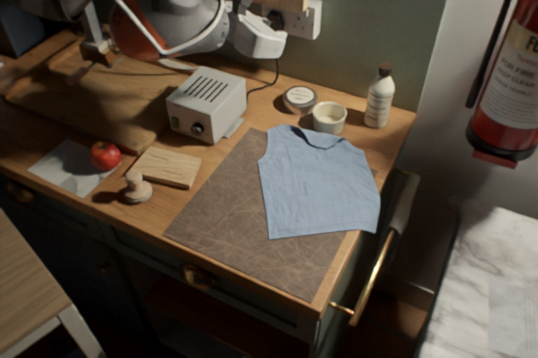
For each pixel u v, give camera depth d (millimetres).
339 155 1117
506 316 995
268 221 985
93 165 1112
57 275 1658
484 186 1304
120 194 1049
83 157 1131
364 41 1156
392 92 1115
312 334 987
